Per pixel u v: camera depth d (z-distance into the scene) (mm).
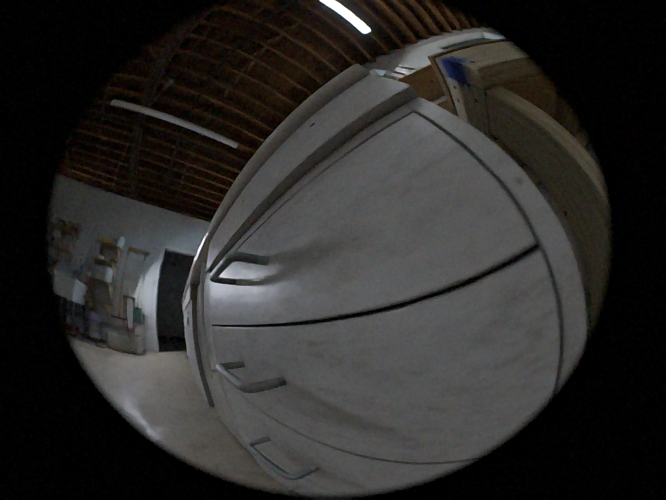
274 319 129
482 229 52
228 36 570
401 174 86
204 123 1774
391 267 78
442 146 70
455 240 60
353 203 104
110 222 1359
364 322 78
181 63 637
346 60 1311
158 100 988
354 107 114
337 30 786
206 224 3225
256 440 77
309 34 876
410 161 83
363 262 89
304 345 100
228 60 981
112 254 1300
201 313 320
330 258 105
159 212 2373
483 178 54
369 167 103
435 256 65
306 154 140
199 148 2169
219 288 265
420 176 77
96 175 1042
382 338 69
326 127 133
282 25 645
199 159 2402
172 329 3043
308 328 102
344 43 1068
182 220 2778
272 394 107
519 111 58
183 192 2899
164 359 1068
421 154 79
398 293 72
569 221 56
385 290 76
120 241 1427
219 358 225
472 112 148
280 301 128
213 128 1899
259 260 151
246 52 957
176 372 809
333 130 123
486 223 52
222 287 251
